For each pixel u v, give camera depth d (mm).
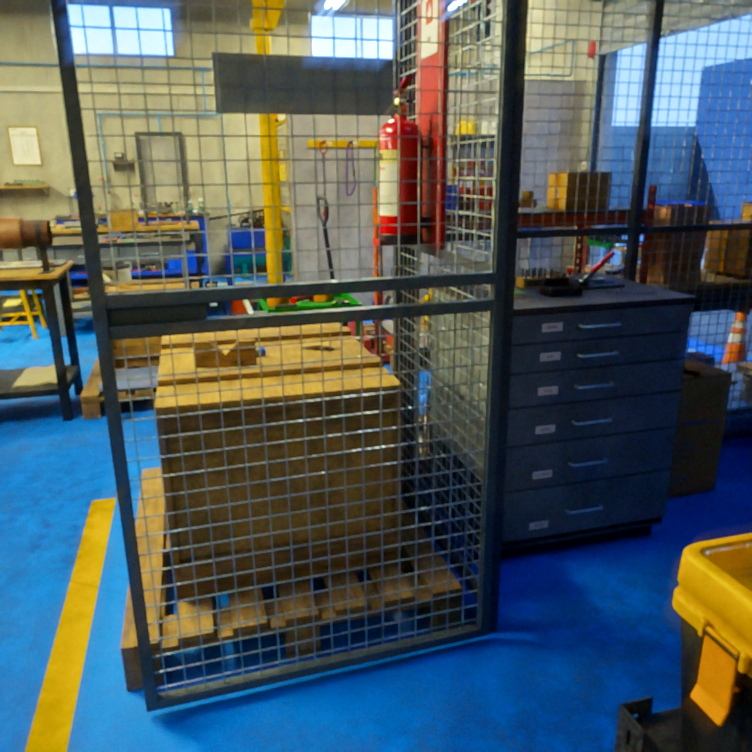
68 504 2950
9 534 2711
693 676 662
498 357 1792
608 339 2299
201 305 1553
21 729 1764
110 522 2795
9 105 8124
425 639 1993
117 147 8559
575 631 2112
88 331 6118
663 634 2094
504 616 2186
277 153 7191
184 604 2028
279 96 1471
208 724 1773
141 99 8478
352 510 2108
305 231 6461
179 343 2434
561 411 2331
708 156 14744
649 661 1981
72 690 1894
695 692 628
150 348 4457
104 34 8226
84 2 8061
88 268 1432
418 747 1696
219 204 9076
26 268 3919
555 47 7241
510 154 1644
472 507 2496
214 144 8850
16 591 2343
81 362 5131
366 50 9075
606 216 2886
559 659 1993
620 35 6068
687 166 15302
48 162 8402
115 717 1799
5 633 2131
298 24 8713
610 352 2316
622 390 2374
